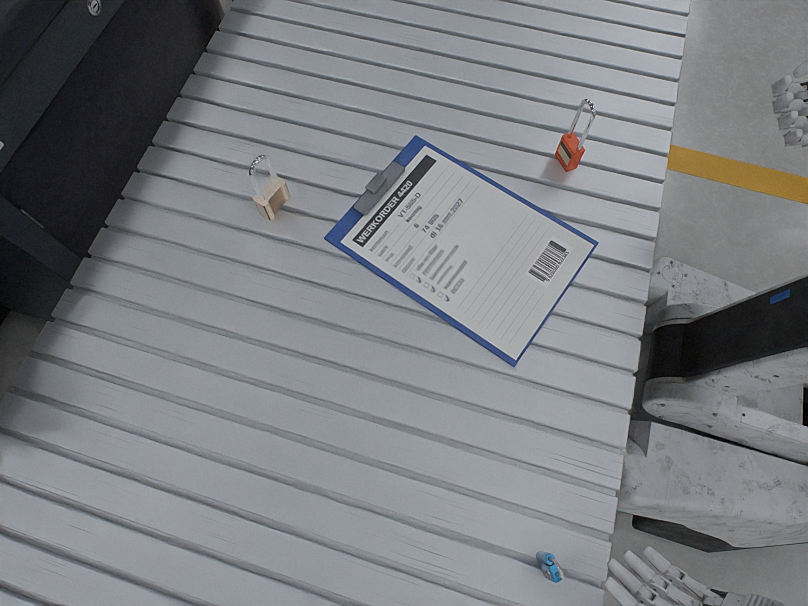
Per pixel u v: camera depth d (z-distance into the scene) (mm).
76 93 831
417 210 804
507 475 664
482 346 727
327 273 772
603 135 854
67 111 825
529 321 735
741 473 1041
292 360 724
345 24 954
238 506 656
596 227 806
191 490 664
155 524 650
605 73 901
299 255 783
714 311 965
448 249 779
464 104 882
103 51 858
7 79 694
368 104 885
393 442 682
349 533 643
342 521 648
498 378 710
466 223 794
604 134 854
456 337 732
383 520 648
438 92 892
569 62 912
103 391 713
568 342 727
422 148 846
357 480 665
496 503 664
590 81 895
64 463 679
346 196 820
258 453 679
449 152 847
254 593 621
